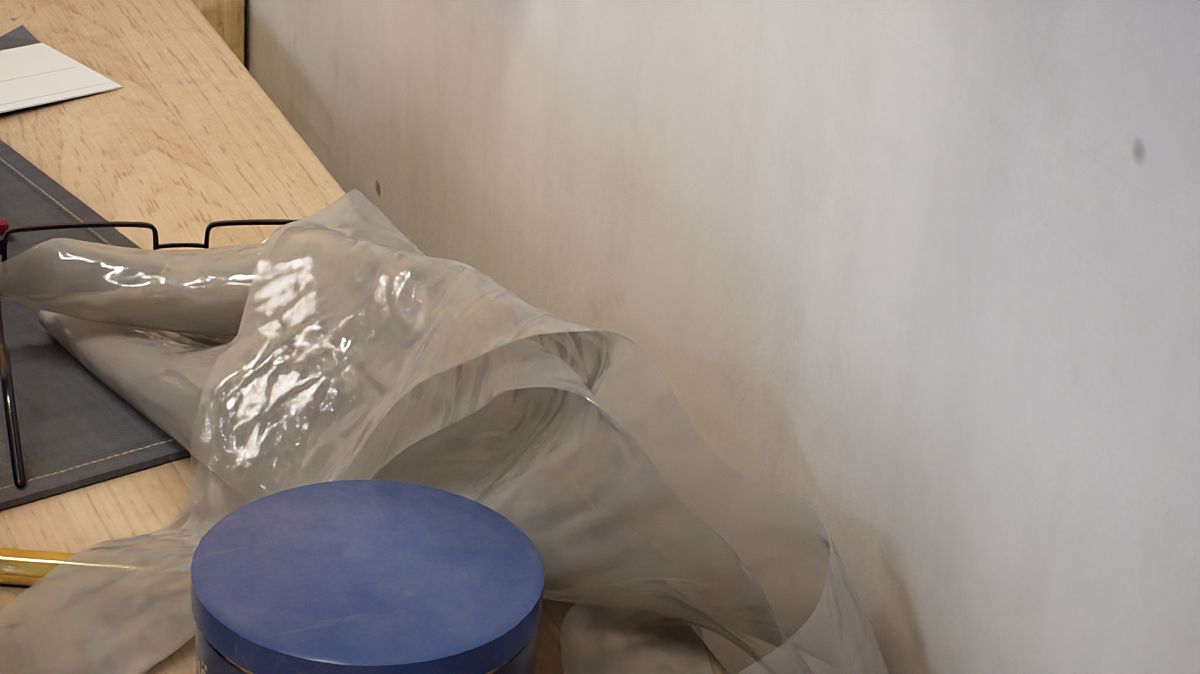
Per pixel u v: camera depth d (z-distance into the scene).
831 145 0.920
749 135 0.972
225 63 1.313
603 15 1.071
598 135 1.089
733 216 0.992
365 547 0.871
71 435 1.011
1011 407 0.839
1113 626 0.803
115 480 0.993
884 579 0.924
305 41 1.402
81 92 1.271
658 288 1.057
